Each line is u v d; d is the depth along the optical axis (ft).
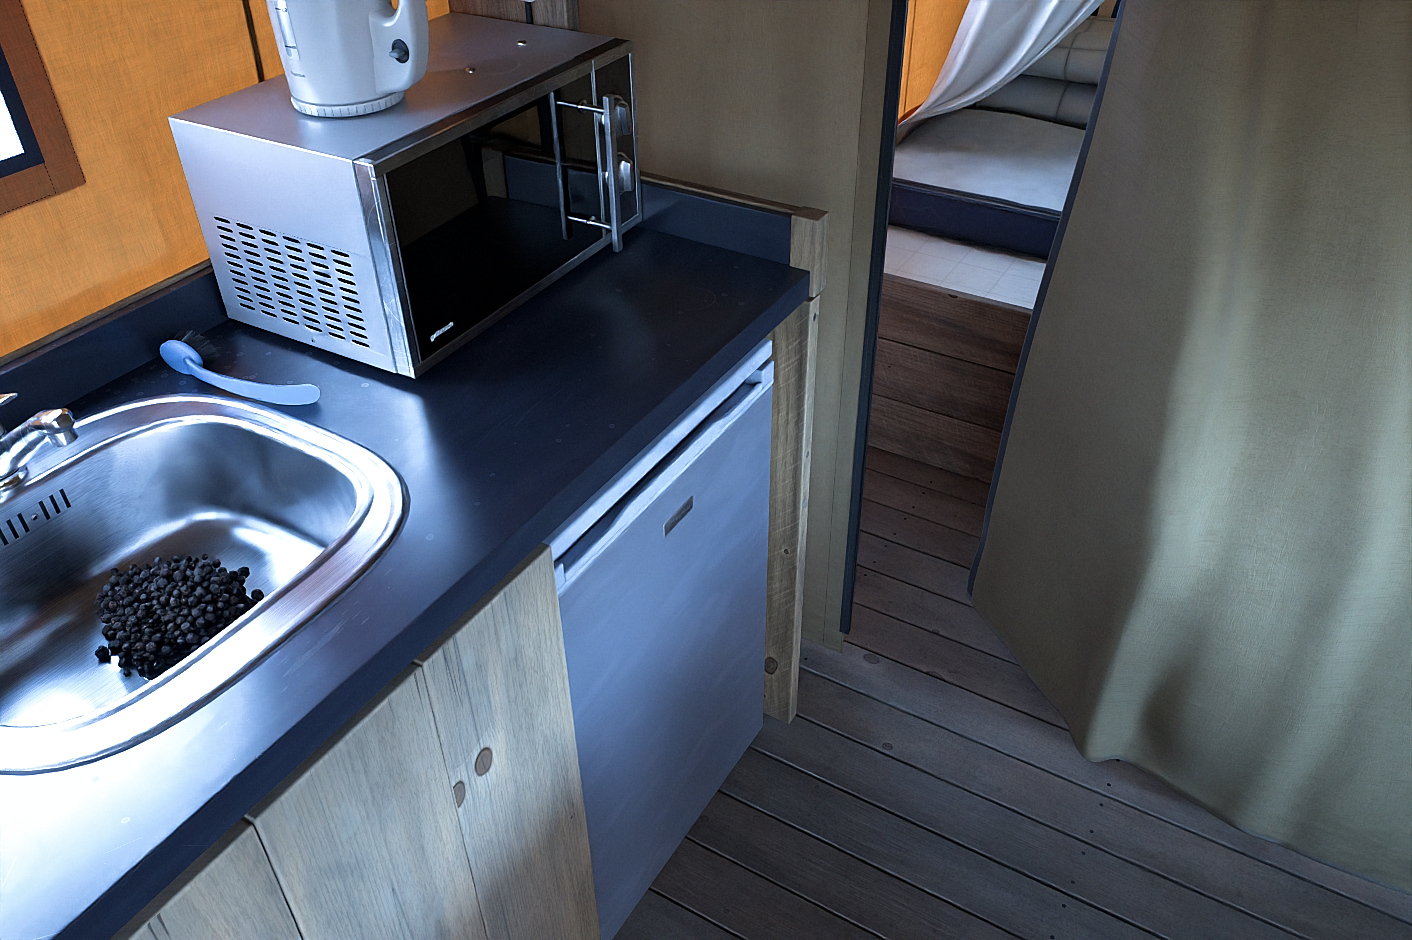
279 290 4.351
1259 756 5.619
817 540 6.774
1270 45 4.096
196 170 4.206
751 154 5.580
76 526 3.940
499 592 3.568
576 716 4.474
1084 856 6.036
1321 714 5.406
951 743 6.665
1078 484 5.530
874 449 9.086
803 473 5.649
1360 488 4.776
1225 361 4.669
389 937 3.606
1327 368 4.593
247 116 4.116
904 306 8.232
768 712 6.836
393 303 4.046
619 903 5.499
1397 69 4.007
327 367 4.379
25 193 4.152
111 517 4.047
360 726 3.141
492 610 3.551
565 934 4.833
